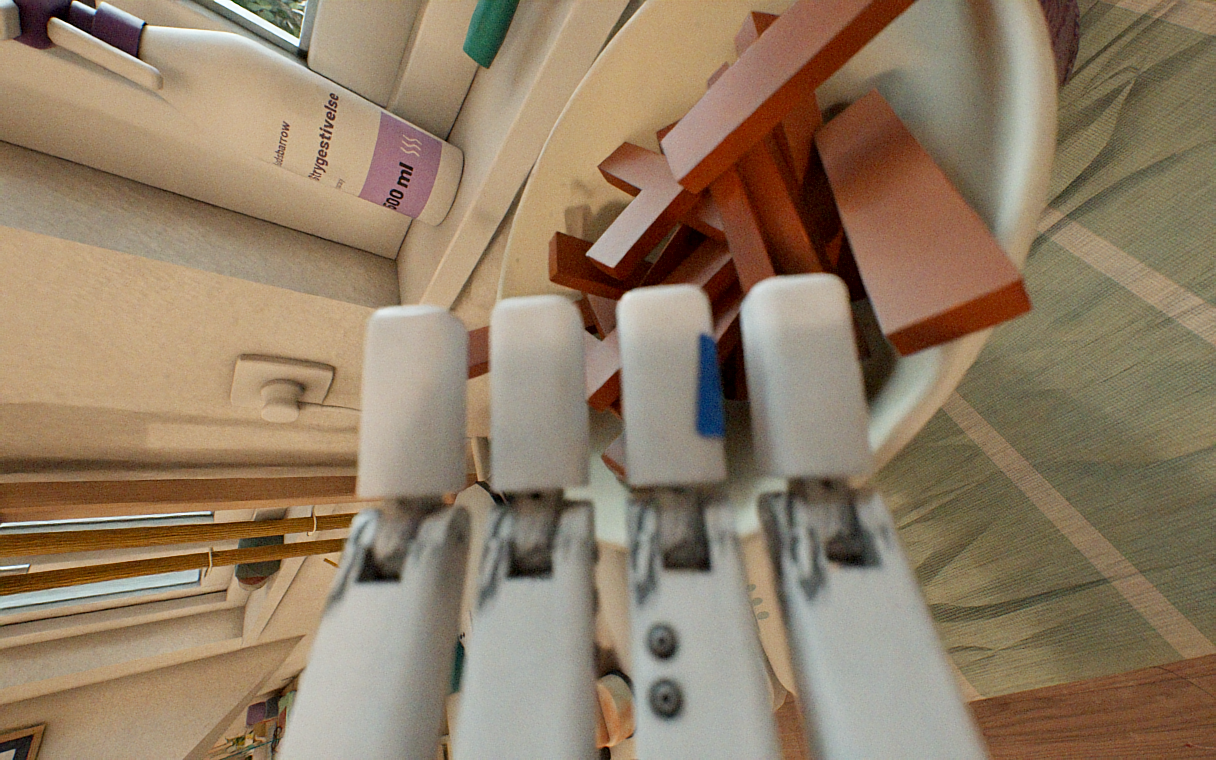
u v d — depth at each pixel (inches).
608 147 8.66
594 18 10.26
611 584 11.96
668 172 6.32
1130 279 7.70
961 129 4.12
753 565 12.28
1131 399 7.51
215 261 13.72
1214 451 6.82
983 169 3.72
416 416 2.36
